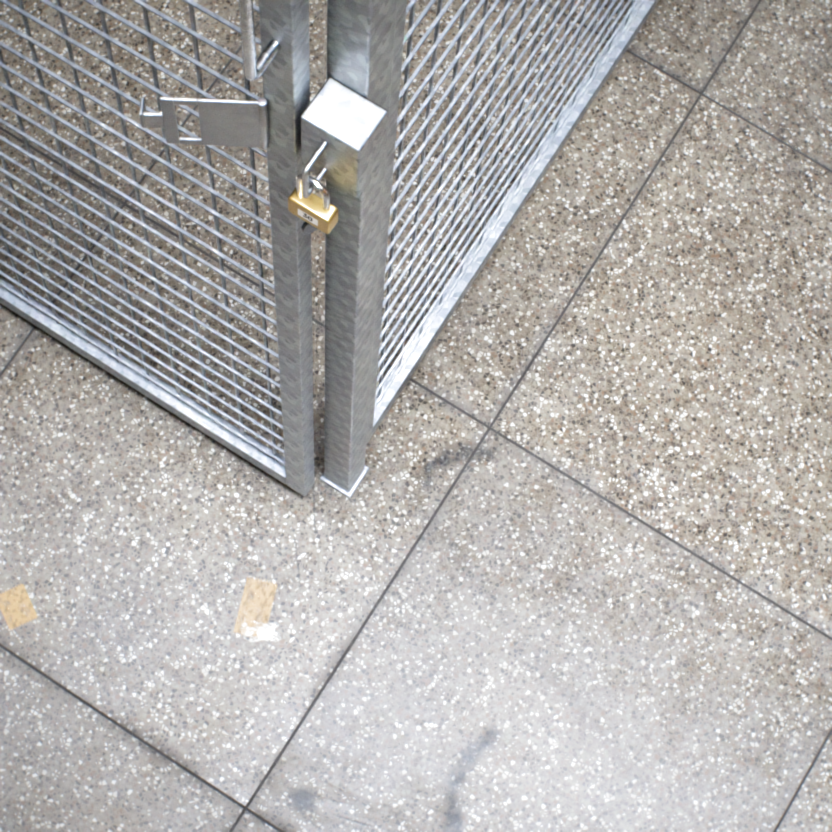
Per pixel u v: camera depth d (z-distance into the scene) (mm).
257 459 2563
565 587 2591
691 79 2836
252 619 2557
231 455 2626
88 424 2630
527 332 2700
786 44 2863
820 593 2604
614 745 2528
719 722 2543
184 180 2748
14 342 2661
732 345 2709
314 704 2527
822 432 2675
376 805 2490
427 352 2684
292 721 2519
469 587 2585
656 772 2519
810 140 2815
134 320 2375
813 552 2621
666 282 2733
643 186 2778
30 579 2560
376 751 2512
